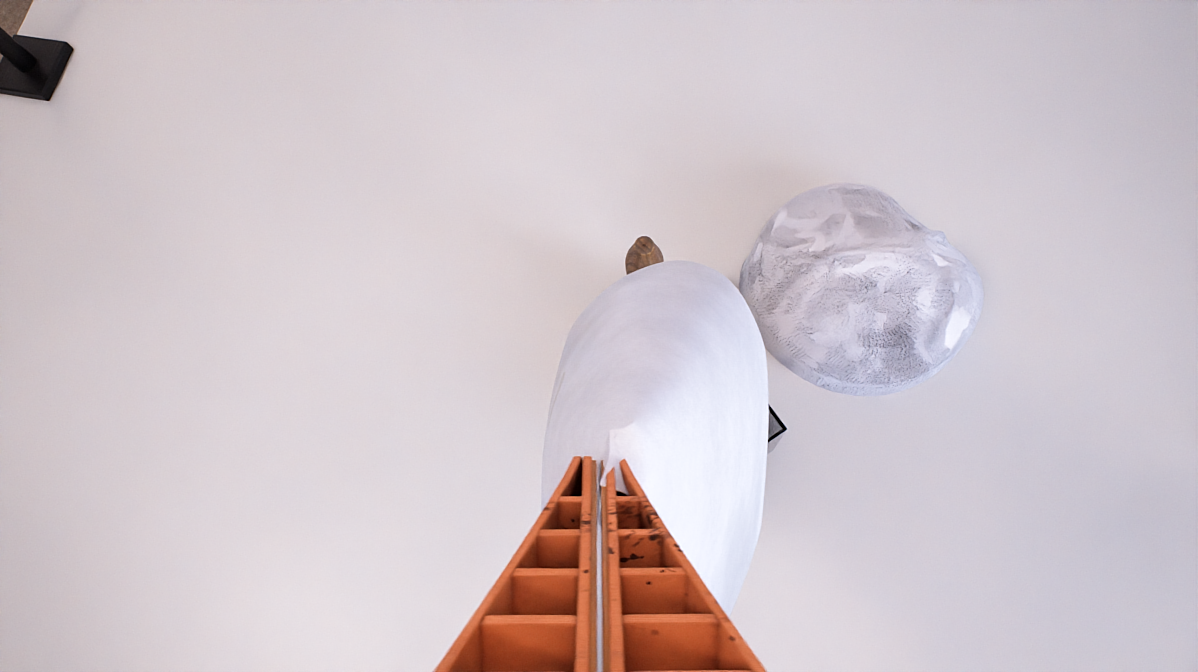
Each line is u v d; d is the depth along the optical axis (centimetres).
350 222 73.9
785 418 66.3
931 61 74.9
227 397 69.8
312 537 66.0
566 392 28.3
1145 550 61.7
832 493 64.4
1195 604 60.3
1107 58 73.9
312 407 69.1
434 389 68.9
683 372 24.9
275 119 77.6
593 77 76.6
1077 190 70.4
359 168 75.4
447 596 64.0
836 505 64.1
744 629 61.9
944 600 61.6
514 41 78.4
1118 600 60.8
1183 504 62.4
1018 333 67.1
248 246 73.9
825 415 66.2
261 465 67.9
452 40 78.8
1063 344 66.6
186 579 65.6
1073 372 65.9
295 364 70.3
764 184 72.4
